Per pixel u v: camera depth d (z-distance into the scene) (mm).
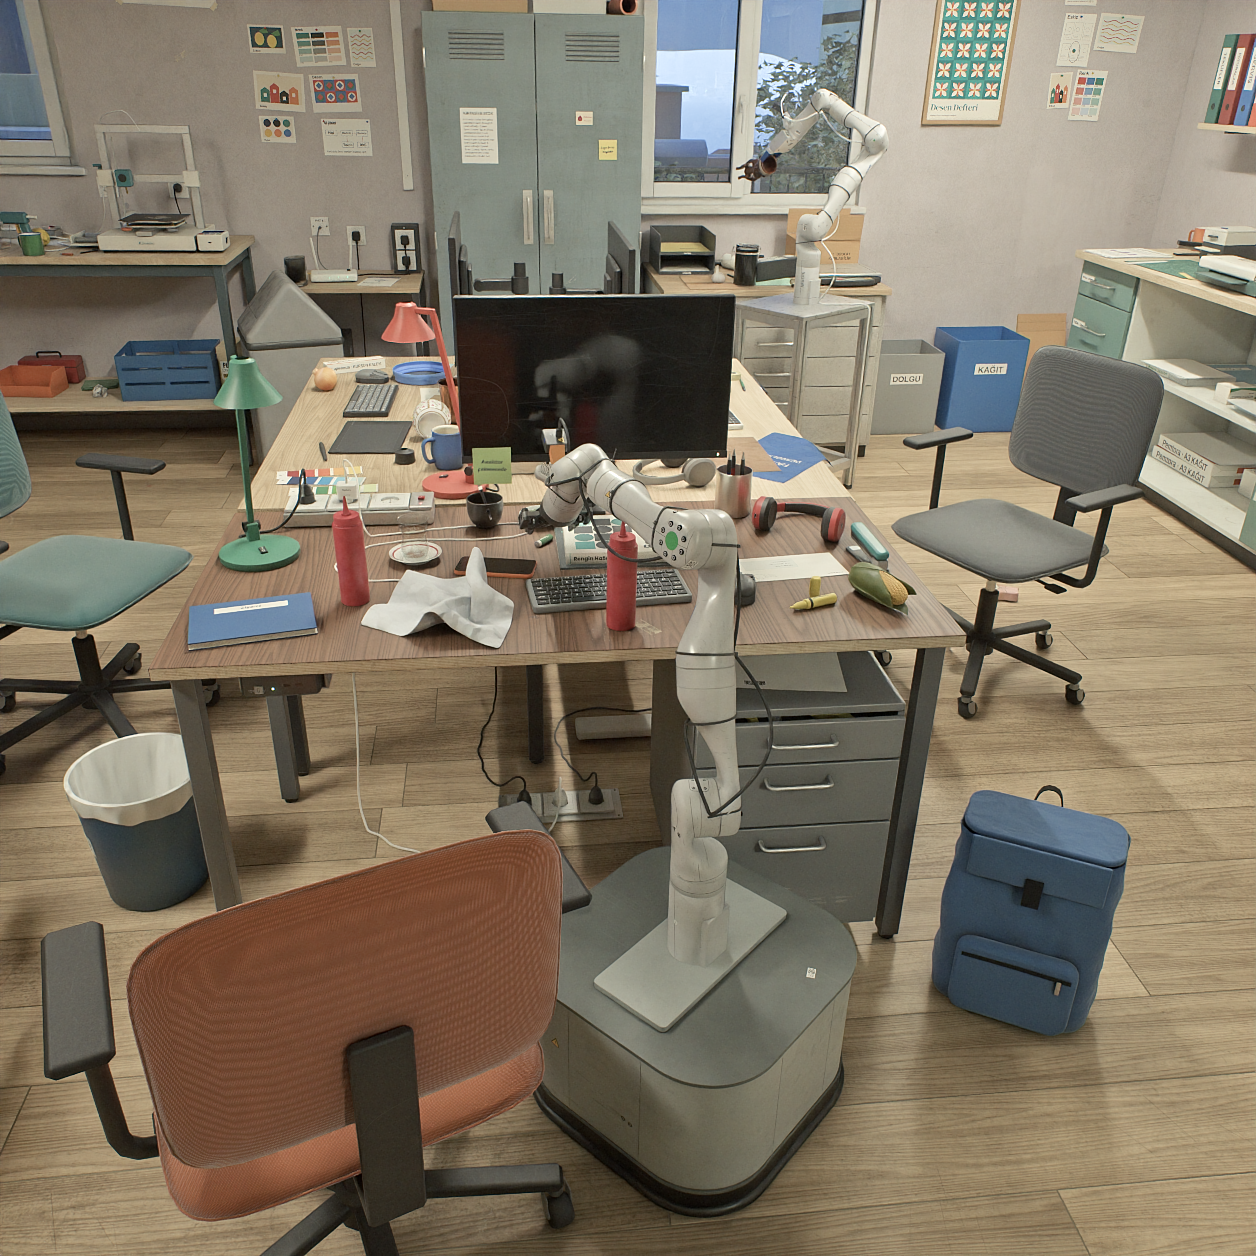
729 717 1672
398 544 2265
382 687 3195
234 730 2980
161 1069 1067
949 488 4775
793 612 2009
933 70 5035
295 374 4422
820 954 1844
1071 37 5049
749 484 2401
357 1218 1610
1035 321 5629
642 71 4535
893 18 4931
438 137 4561
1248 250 4628
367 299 5225
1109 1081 1991
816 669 2135
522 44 4442
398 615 1945
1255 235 4603
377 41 4746
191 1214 1269
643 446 2213
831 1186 1796
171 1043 1048
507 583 2104
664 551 1656
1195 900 2427
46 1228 1718
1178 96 5222
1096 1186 1806
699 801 1672
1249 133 4641
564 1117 1863
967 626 3326
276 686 1856
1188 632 3581
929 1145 1866
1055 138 5244
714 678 1653
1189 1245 1719
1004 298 5570
